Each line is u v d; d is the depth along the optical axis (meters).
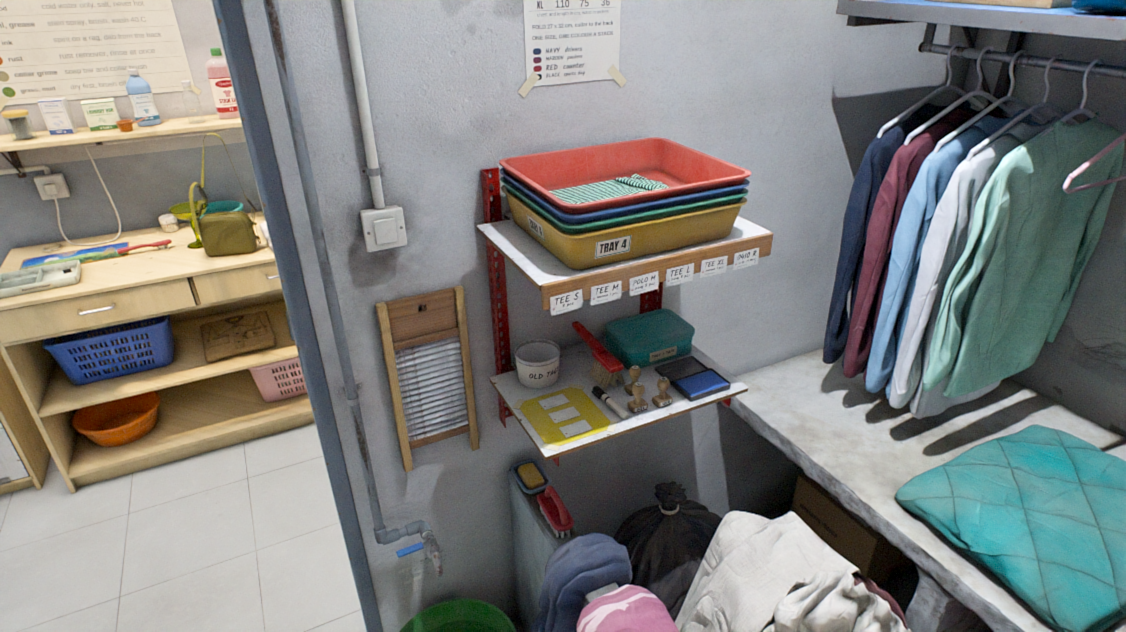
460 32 1.211
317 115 1.161
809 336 2.080
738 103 1.566
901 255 1.518
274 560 2.229
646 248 1.191
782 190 1.754
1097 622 1.217
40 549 2.277
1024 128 1.388
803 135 1.704
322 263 1.222
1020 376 1.948
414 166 1.278
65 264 2.355
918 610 1.474
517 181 1.240
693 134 1.545
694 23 1.422
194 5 2.481
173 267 2.383
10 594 2.118
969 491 1.451
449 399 1.535
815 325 2.069
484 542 1.811
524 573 1.817
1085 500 1.433
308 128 1.163
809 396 1.906
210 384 2.989
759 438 2.193
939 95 1.875
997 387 1.938
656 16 1.374
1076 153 1.375
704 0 1.409
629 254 1.180
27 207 2.513
